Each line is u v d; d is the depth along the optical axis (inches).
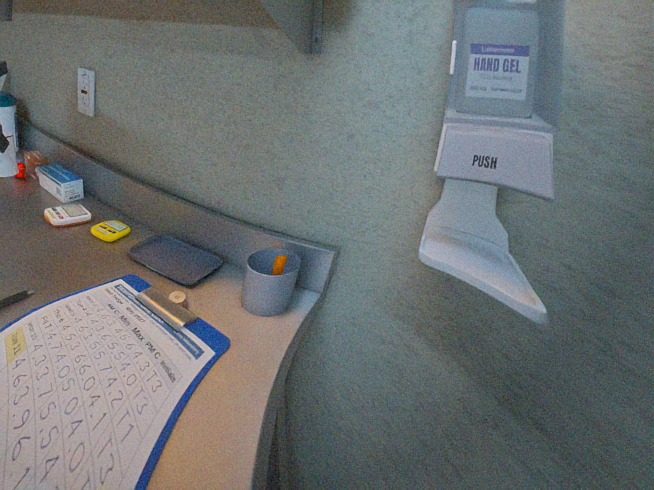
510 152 10.97
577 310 12.92
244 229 22.50
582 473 13.55
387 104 18.69
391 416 16.76
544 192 10.25
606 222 12.35
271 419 12.52
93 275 20.01
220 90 25.67
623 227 12.20
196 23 27.16
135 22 31.13
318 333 19.20
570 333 13.09
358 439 17.81
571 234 12.77
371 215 18.40
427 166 16.72
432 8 17.35
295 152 21.99
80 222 27.05
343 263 18.94
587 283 12.72
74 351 13.69
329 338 18.72
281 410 17.11
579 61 12.58
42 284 17.90
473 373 14.72
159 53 29.32
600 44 12.30
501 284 11.97
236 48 25.01
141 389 12.46
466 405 14.99
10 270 18.56
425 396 15.82
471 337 14.62
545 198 10.25
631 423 12.80
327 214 20.21
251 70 24.24
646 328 12.30
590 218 12.51
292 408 20.17
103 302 17.13
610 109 12.17
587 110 12.44
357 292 17.97
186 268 22.08
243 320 16.39
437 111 16.78
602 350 12.80
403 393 16.35
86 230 26.23
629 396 12.71
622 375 12.69
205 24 26.66
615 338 12.62
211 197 25.75
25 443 11.52
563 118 12.80
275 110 23.03
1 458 11.38
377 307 17.09
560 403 13.50
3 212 26.00
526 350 13.74
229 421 11.88
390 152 18.27
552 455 13.85
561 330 13.18
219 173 25.42
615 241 12.31
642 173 11.93
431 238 14.64
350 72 20.19
